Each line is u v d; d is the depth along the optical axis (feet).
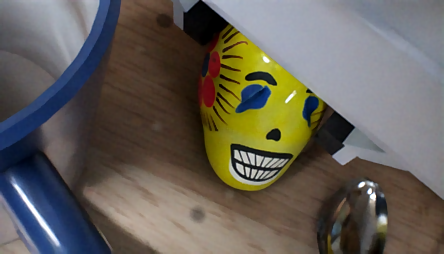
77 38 0.428
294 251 0.590
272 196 0.610
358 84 0.338
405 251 0.636
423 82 0.289
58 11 0.437
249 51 0.489
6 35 0.527
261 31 0.379
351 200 0.627
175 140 0.601
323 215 0.595
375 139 0.381
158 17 0.666
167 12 0.674
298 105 0.494
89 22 0.368
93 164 0.559
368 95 0.340
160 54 0.644
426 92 0.293
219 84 0.516
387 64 0.300
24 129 0.240
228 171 0.552
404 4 0.264
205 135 0.569
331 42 0.324
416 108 0.312
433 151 0.334
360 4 0.288
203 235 0.564
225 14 0.402
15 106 0.535
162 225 0.555
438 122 0.306
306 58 0.362
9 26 0.510
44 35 0.495
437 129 0.312
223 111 0.518
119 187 0.557
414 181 0.685
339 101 0.374
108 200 0.548
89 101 0.305
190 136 0.609
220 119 0.524
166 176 0.579
